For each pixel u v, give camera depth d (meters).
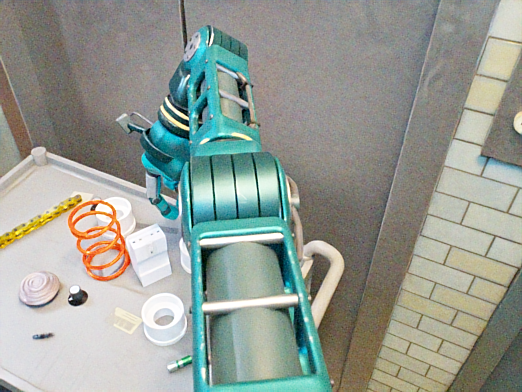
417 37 0.673
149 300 0.793
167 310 0.816
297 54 0.771
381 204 0.882
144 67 0.933
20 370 0.758
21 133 1.138
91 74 1.011
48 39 1.003
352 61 0.737
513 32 0.565
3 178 1.027
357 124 0.801
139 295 0.854
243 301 0.315
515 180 0.677
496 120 0.628
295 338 0.339
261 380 0.264
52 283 0.835
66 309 0.834
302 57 0.770
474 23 0.566
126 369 0.760
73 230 0.796
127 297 0.851
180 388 0.739
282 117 0.860
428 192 0.738
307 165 0.903
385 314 0.959
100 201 0.839
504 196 0.700
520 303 0.794
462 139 0.674
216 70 0.556
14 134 1.154
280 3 0.731
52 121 1.174
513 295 0.790
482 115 0.641
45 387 0.740
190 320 0.820
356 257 0.997
